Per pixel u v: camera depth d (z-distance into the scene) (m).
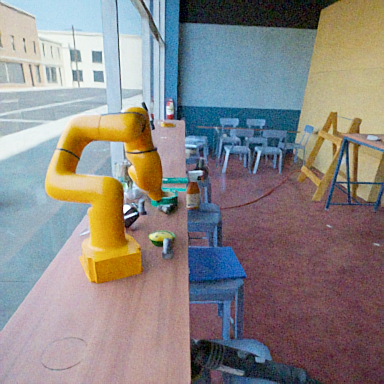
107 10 1.646
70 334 0.601
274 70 6.175
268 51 6.020
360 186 4.296
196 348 0.808
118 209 0.740
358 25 4.482
